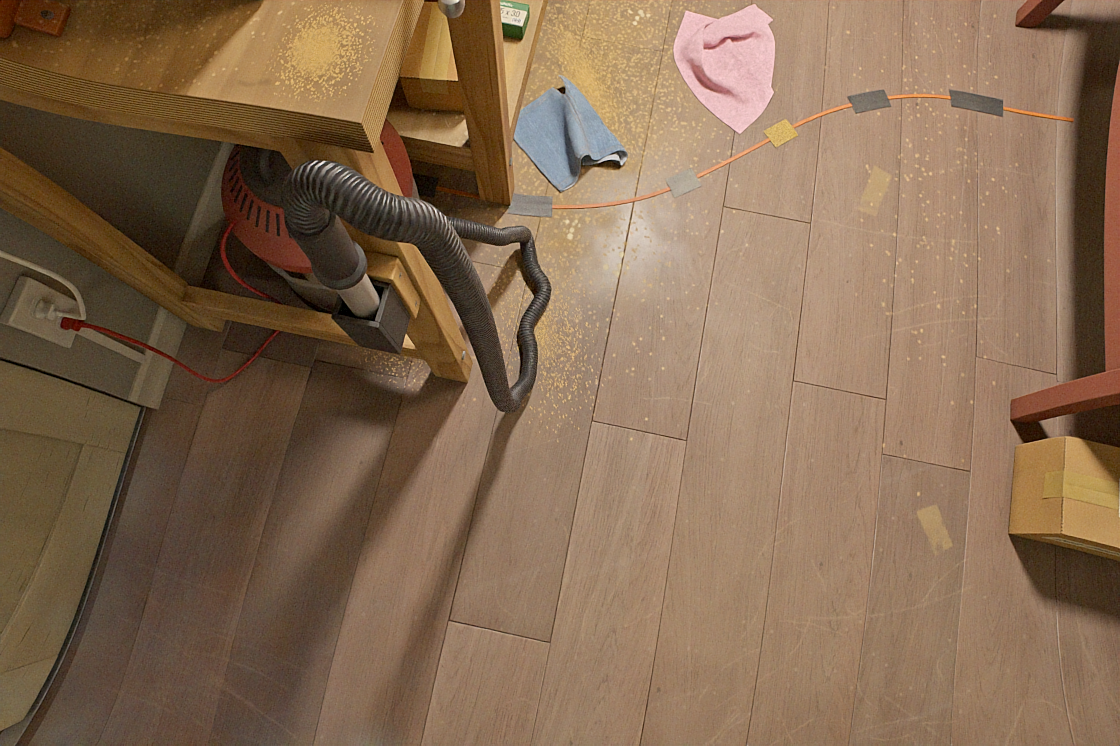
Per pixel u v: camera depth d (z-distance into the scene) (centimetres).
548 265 134.4
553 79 145.5
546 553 120.1
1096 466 111.5
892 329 132.1
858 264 135.5
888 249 136.5
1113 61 149.2
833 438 126.3
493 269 134.0
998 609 118.4
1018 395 129.0
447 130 120.7
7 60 43.0
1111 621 118.4
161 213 116.3
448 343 101.1
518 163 140.1
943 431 127.0
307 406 126.2
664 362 129.6
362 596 117.7
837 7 152.3
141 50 43.3
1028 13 148.7
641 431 126.4
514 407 107.9
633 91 145.0
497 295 132.6
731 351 130.3
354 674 114.4
